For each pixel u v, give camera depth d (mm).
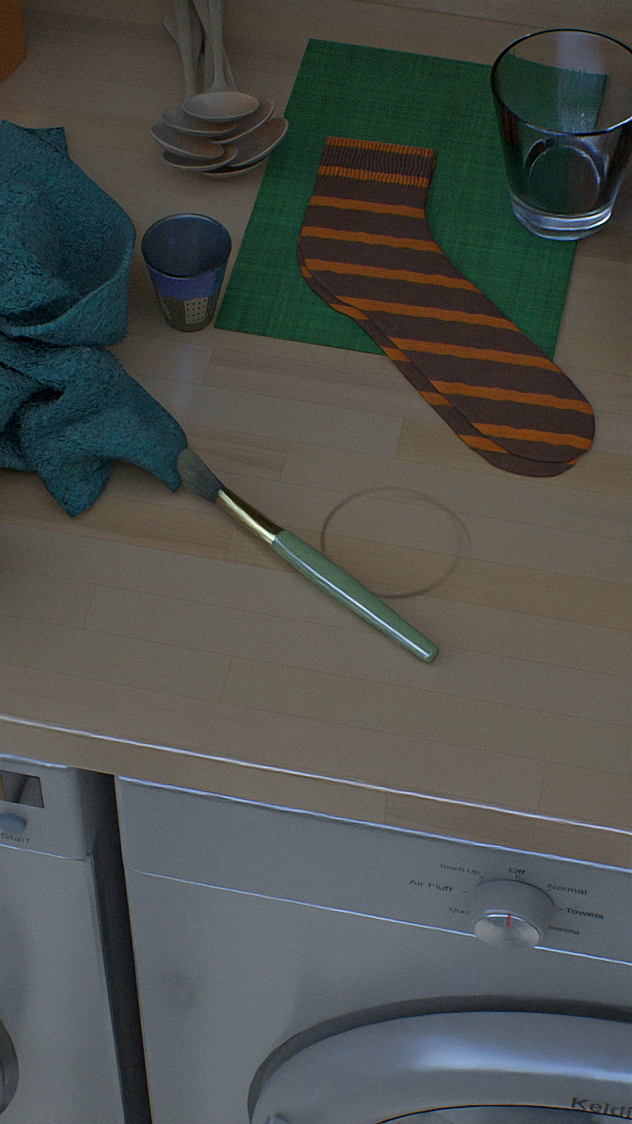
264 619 1273
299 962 1452
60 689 1245
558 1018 1421
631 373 1377
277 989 1485
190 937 1456
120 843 1501
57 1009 1571
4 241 1310
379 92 1514
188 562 1294
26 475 1329
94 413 1313
